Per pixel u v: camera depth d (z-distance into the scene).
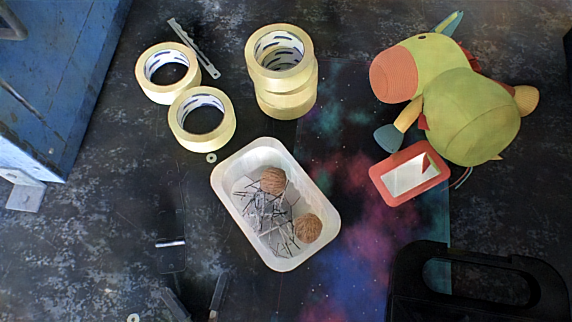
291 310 0.603
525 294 0.614
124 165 0.698
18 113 0.536
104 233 0.652
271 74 0.639
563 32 0.807
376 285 0.616
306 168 0.692
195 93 0.712
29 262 0.634
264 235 0.646
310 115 0.732
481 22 0.818
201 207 0.668
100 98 0.751
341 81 0.760
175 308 0.590
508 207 0.667
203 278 0.624
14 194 0.672
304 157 0.700
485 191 0.678
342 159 0.698
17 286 0.620
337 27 0.814
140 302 0.611
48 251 0.641
